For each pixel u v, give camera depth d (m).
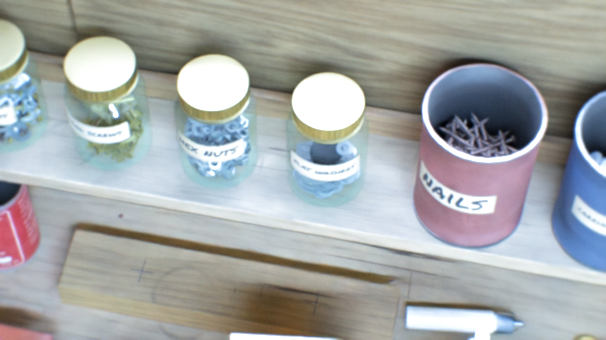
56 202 1.401
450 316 1.294
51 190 1.410
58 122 1.212
